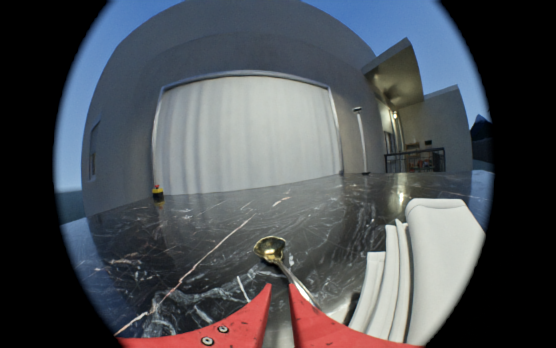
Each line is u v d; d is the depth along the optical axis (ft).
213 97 2.440
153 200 1.355
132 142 1.812
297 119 3.048
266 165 2.770
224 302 0.202
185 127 2.207
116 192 1.303
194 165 2.301
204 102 2.358
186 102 2.205
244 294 0.253
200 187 2.294
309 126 3.126
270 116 2.804
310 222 0.787
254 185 2.666
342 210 0.851
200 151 2.321
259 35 3.194
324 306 0.170
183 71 2.431
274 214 1.042
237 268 0.391
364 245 0.371
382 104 5.896
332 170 3.305
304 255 0.455
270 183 2.784
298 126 3.047
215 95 2.449
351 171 3.974
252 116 2.691
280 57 3.371
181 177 2.174
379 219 0.508
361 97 4.595
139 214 0.644
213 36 2.672
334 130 3.425
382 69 3.690
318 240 0.551
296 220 0.862
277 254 0.475
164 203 1.288
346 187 1.558
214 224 0.842
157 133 1.935
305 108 3.128
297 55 3.582
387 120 6.084
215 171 2.441
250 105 2.686
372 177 1.782
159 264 0.239
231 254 0.489
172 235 0.539
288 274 0.309
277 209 1.167
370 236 0.409
